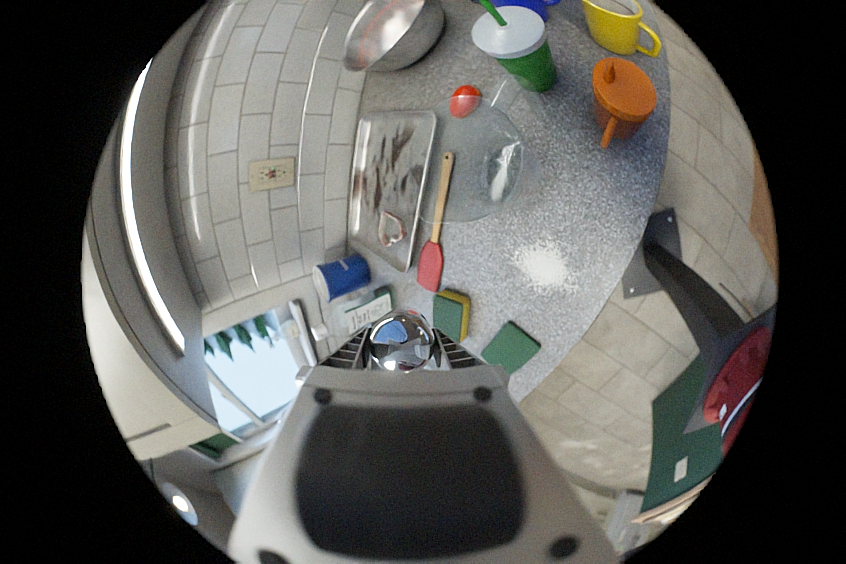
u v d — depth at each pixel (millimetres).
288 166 370
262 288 453
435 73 270
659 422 466
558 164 217
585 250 228
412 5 178
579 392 1085
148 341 64
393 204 437
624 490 643
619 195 176
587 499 793
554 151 214
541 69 135
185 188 190
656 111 91
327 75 303
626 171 159
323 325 404
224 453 417
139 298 64
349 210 565
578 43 111
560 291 267
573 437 1153
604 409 949
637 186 155
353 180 474
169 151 116
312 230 511
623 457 776
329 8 160
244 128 242
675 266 376
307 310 611
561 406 1201
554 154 216
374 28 232
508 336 336
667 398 526
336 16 191
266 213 385
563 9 80
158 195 118
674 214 496
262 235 399
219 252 318
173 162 138
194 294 282
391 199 436
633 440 735
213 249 301
